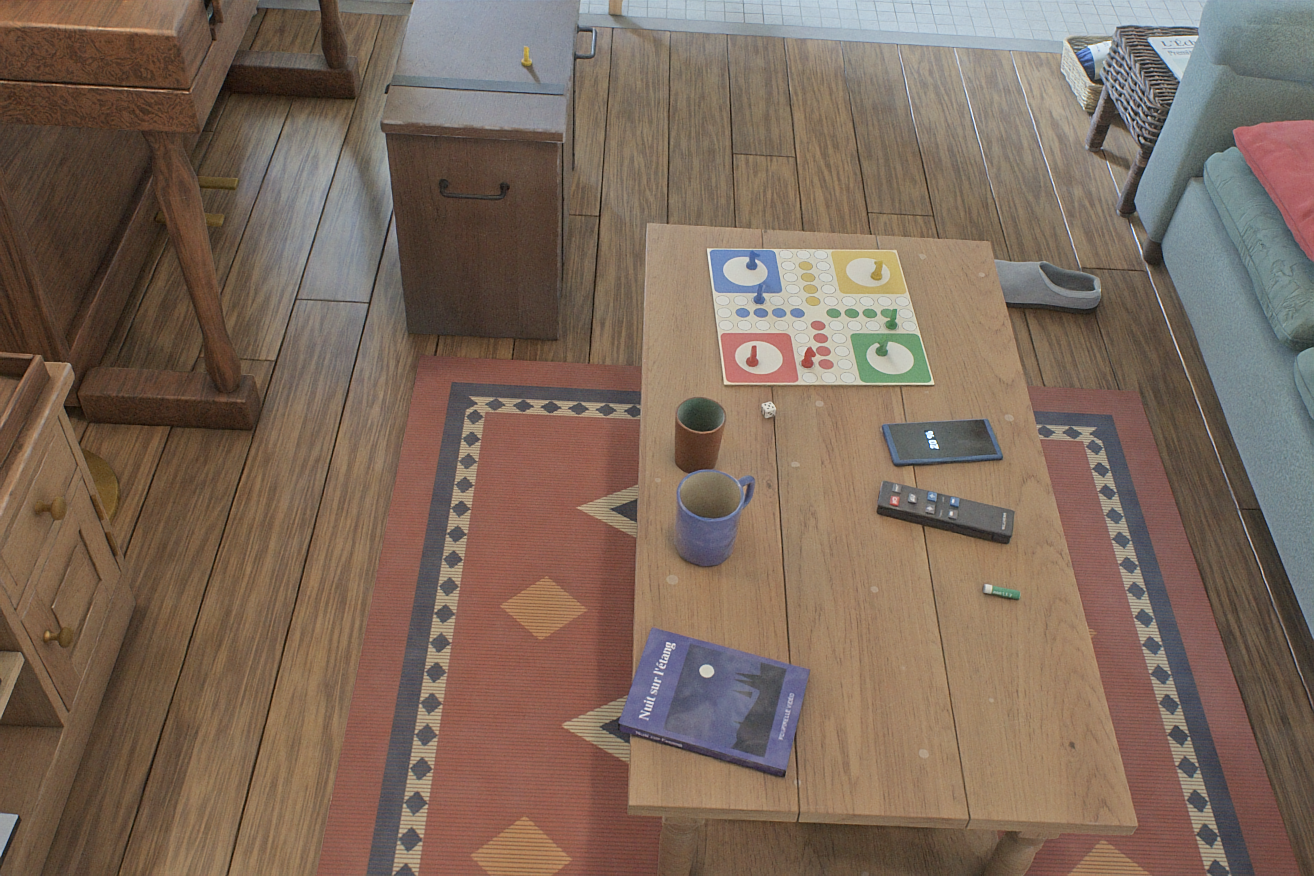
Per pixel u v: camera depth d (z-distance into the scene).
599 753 1.892
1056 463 2.335
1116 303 2.657
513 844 1.791
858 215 2.812
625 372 2.435
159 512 2.158
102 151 2.344
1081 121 3.111
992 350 1.906
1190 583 2.165
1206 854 1.835
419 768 1.861
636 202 2.802
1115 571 2.174
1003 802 1.411
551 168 2.202
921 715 1.479
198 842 1.774
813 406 1.807
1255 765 1.937
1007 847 1.572
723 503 1.623
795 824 1.704
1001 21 3.417
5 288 2.059
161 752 1.862
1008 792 1.419
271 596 2.056
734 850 1.675
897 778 1.424
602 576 2.110
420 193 2.244
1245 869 1.823
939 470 1.738
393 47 3.172
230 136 2.886
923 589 1.601
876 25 3.368
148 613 2.022
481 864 1.769
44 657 1.695
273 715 1.912
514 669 1.982
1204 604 2.137
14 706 1.733
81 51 1.750
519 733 1.908
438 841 1.788
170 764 1.850
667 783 1.405
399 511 2.179
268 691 1.939
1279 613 2.139
